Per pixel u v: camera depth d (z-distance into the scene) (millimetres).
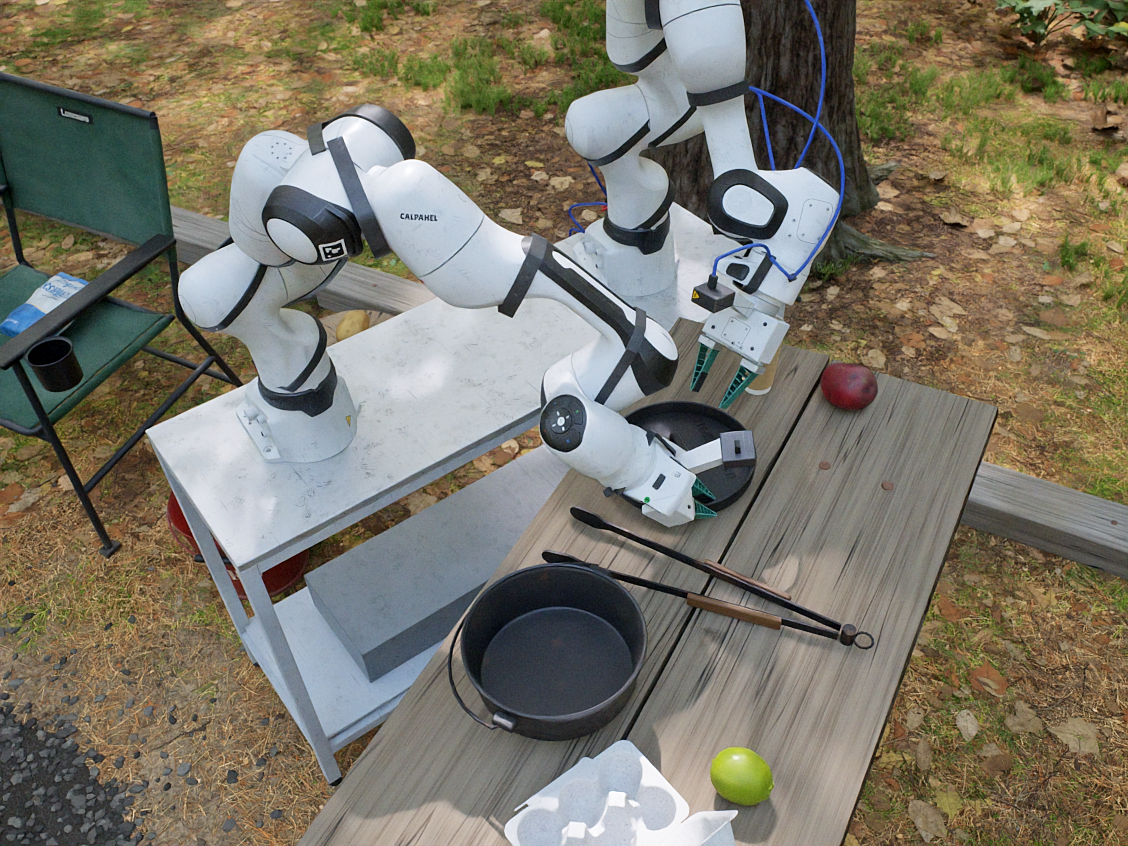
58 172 2507
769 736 1271
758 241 1474
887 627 1375
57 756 2150
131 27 4684
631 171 1818
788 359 1758
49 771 2124
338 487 1677
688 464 1365
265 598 1647
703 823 1127
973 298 3089
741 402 1689
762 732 1275
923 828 1972
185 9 4803
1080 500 2414
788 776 1234
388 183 1180
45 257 3425
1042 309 3044
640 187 1847
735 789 1178
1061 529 2361
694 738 1273
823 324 3035
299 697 1843
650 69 1692
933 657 2234
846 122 3211
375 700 2042
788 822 1195
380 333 1950
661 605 1414
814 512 1519
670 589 1410
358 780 1251
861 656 1346
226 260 1464
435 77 4208
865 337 2985
